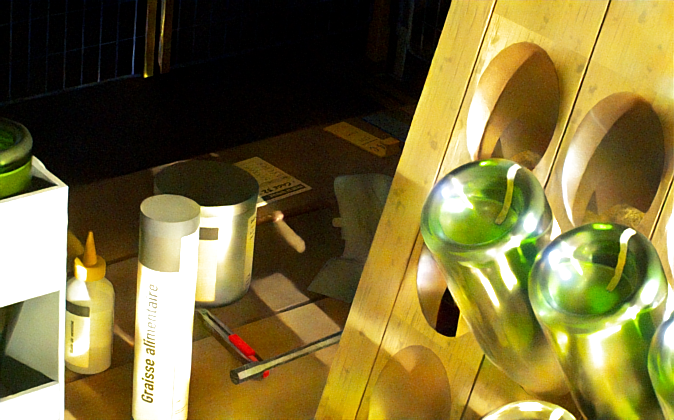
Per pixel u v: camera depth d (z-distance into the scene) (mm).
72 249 1830
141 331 1476
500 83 1278
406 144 1334
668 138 1150
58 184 1381
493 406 1264
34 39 4728
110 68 4589
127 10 5007
